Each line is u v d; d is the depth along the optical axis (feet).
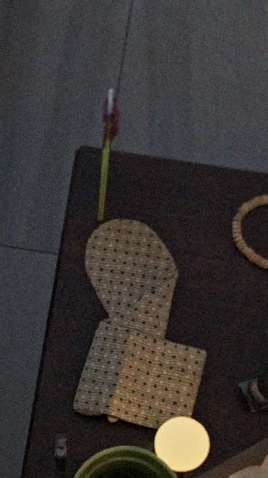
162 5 5.378
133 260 3.079
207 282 3.080
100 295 3.053
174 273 3.048
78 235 3.107
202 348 3.034
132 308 3.008
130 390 2.923
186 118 5.236
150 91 5.266
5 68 5.283
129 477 2.898
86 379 2.940
